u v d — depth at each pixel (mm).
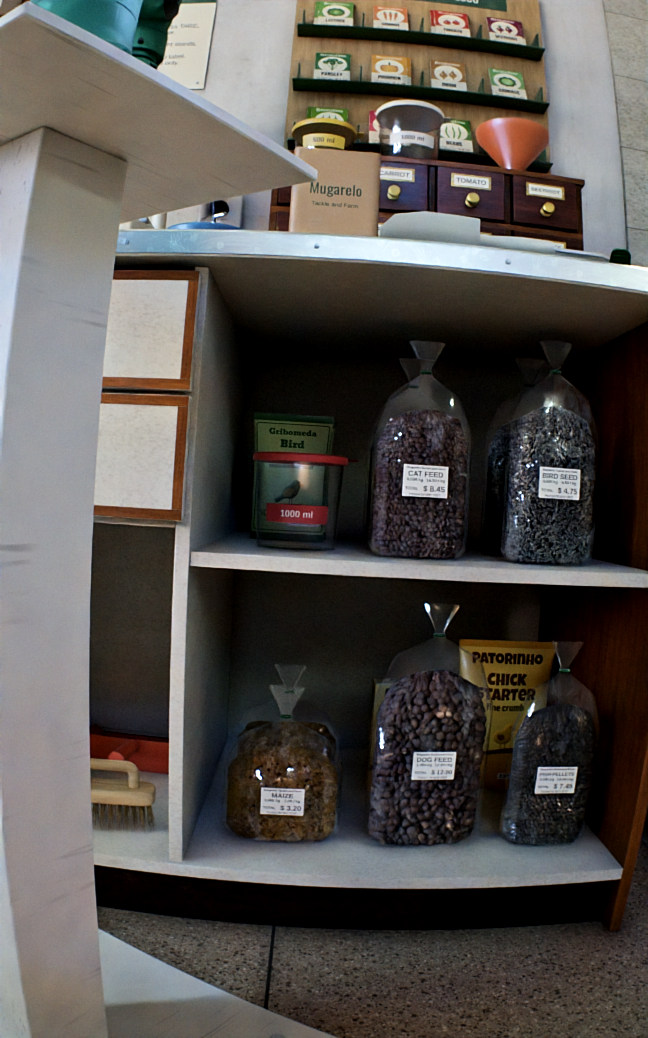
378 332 1267
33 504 572
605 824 1018
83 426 612
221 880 958
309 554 998
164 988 761
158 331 900
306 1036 690
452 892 958
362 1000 783
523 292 948
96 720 1488
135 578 1485
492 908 959
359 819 1119
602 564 1076
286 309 1141
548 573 935
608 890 958
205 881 958
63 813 600
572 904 959
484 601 1486
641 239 1500
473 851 1005
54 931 584
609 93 1511
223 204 1442
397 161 1289
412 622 1486
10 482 552
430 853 1000
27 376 559
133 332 900
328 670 1487
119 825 1024
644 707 947
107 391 928
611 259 920
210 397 1028
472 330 1196
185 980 785
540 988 795
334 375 1482
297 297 1065
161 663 1487
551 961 858
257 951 888
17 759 560
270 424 1276
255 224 1514
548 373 1482
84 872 619
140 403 899
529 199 1283
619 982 788
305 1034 694
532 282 898
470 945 914
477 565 960
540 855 984
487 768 1256
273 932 941
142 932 905
